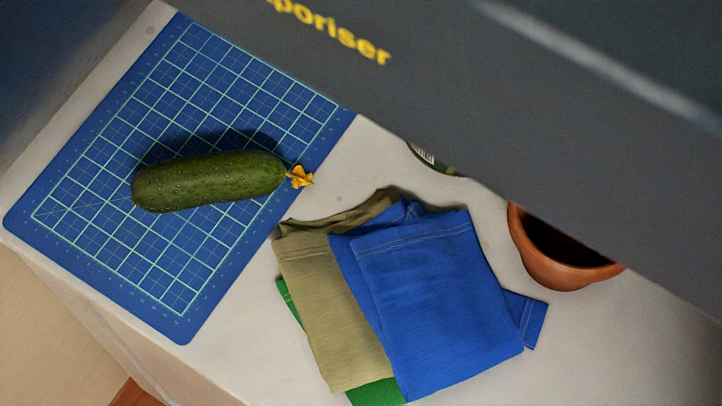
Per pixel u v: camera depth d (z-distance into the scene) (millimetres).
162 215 983
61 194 994
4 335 1272
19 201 993
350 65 294
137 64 1049
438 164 982
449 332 897
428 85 276
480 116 274
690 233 259
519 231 851
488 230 971
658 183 249
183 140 1014
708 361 917
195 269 961
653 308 937
